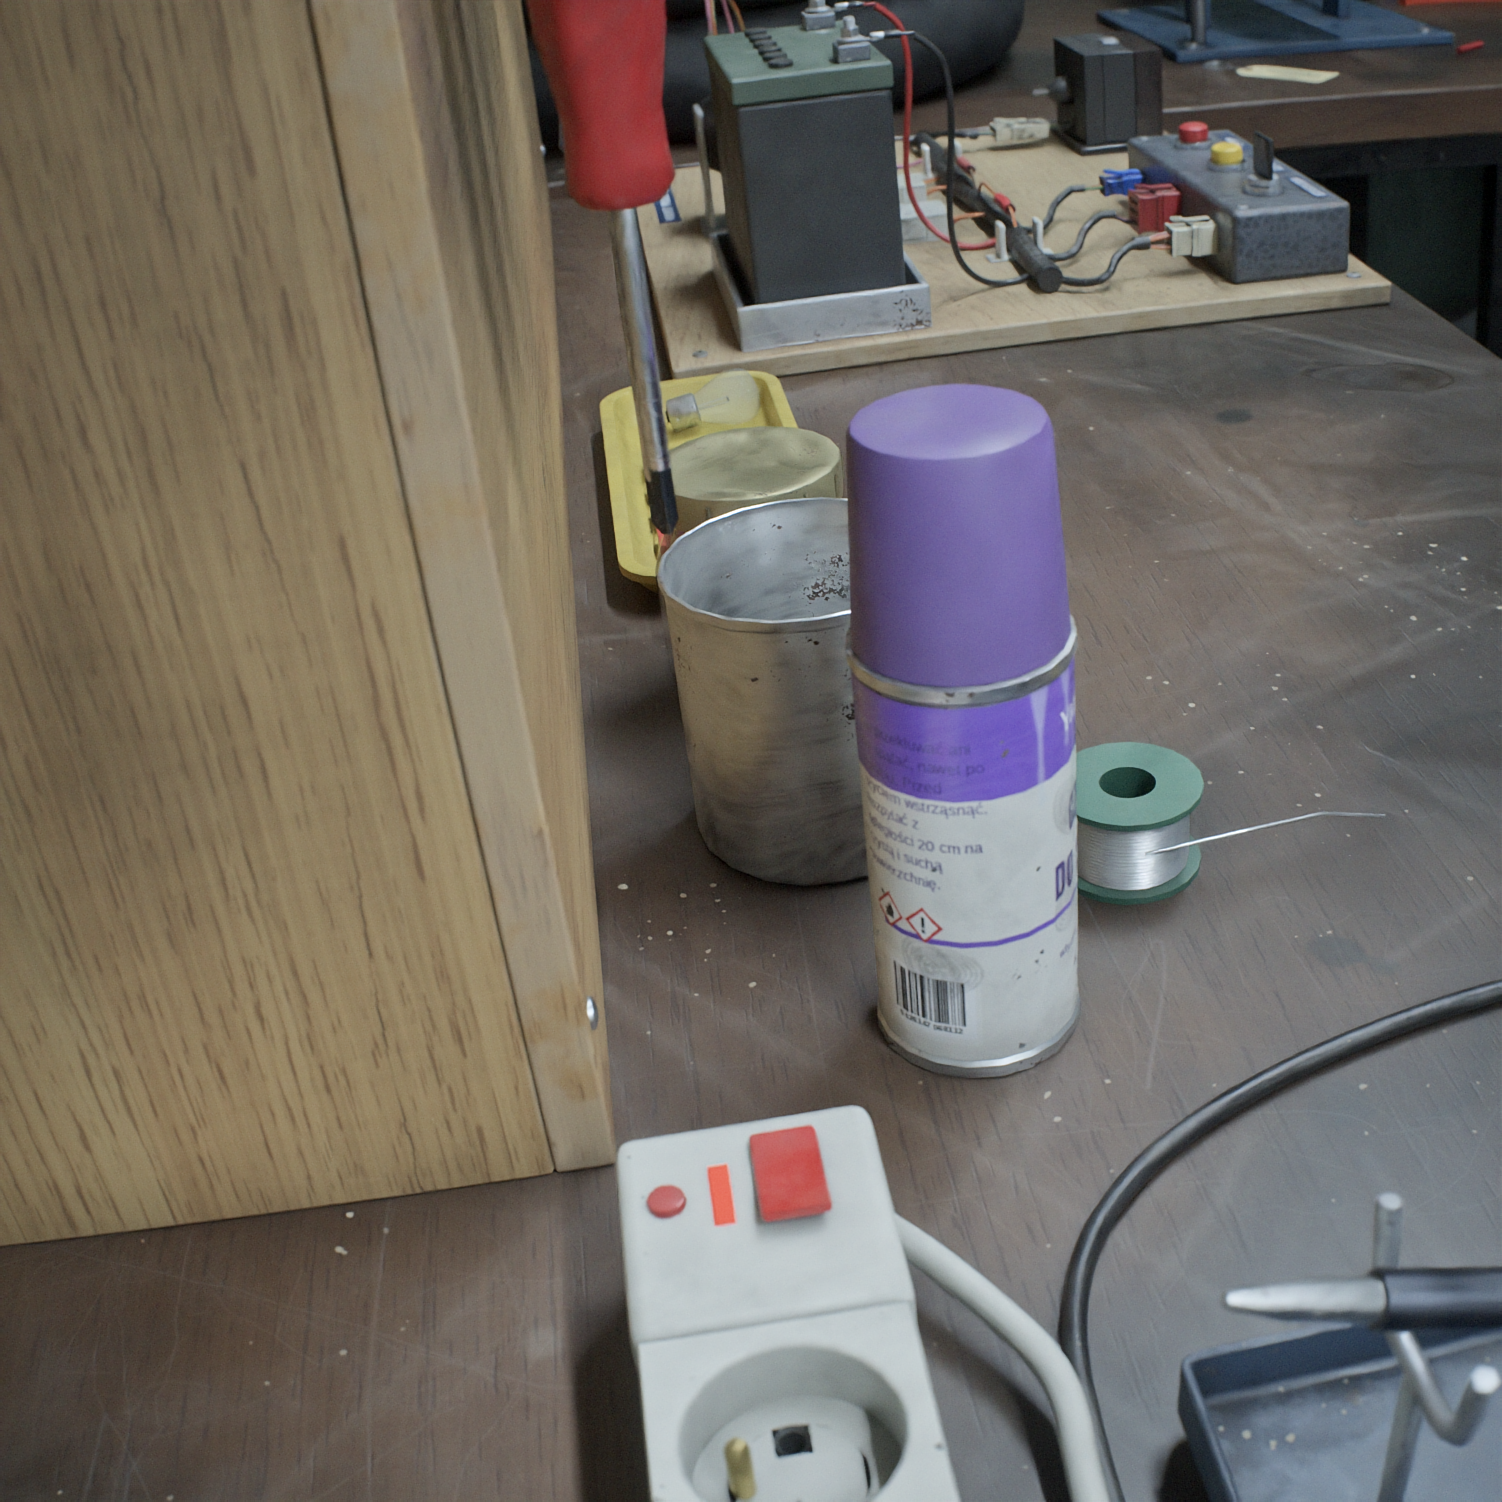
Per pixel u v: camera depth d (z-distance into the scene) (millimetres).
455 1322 385
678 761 575
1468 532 657
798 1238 341
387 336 315
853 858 505
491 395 388
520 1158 417
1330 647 594
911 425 370
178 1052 390
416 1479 349
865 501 371
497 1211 413
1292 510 687
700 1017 466
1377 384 790
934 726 386
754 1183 355
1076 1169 406
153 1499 348
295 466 325
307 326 312
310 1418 364
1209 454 740
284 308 310
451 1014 393
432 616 345
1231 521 683
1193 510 695
